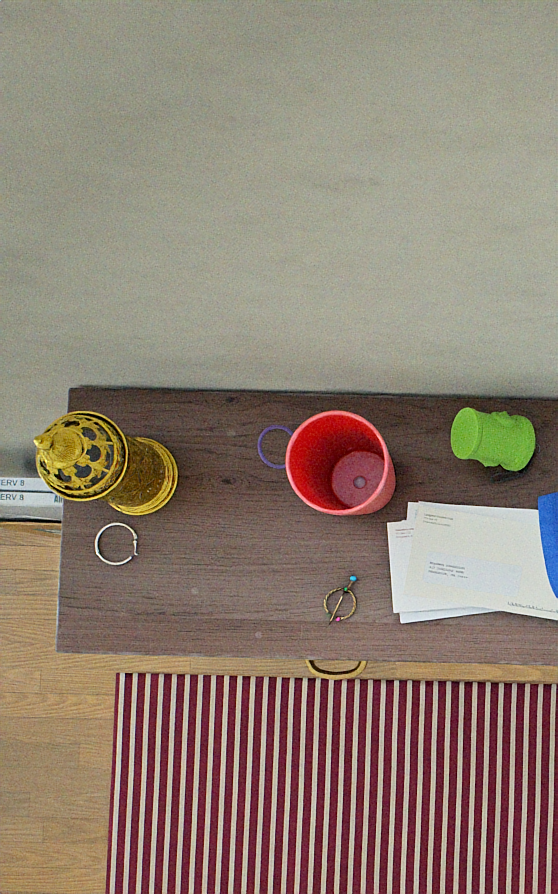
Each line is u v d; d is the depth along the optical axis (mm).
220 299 595
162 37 329
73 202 461
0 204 466
